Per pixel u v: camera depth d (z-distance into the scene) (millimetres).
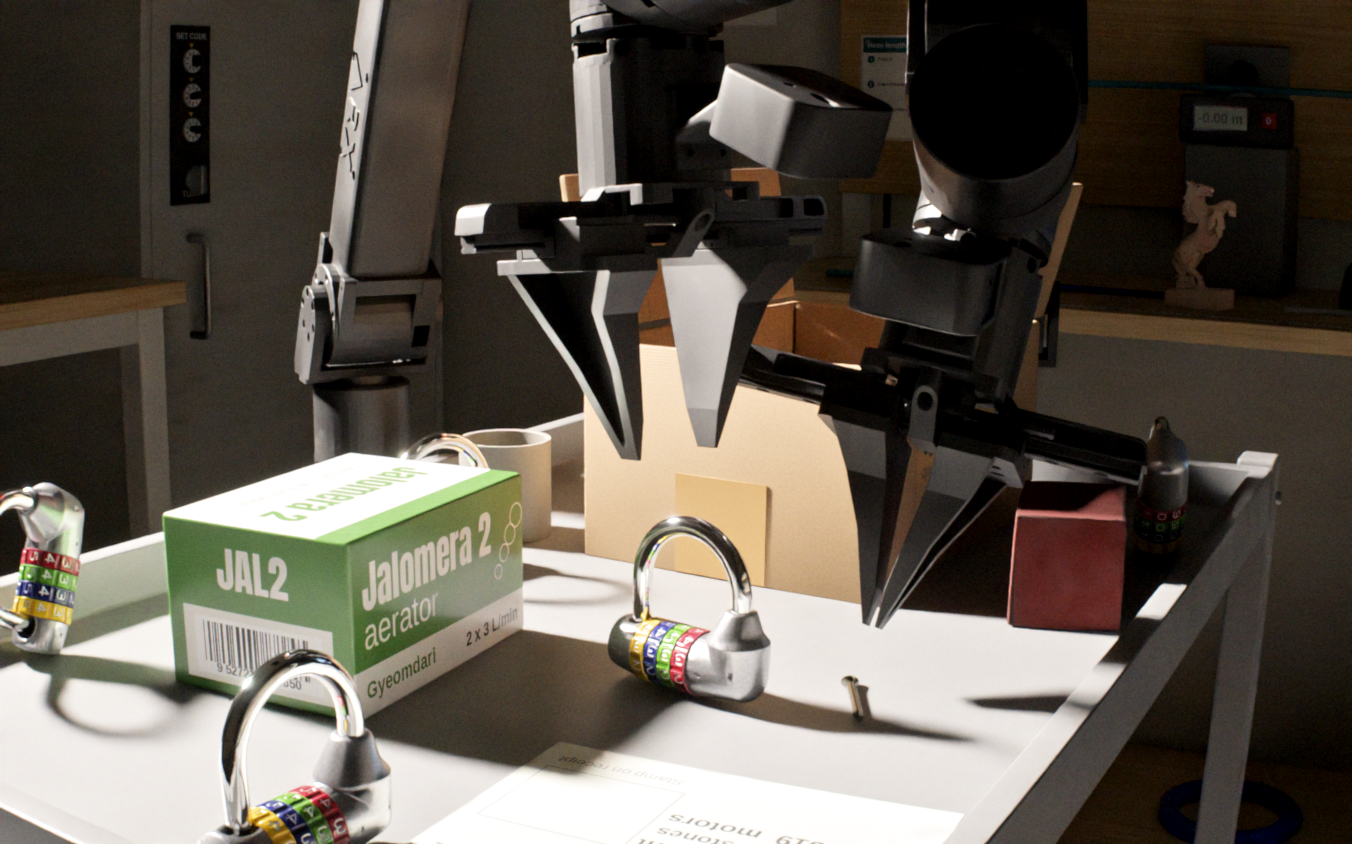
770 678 617
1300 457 2121
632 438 576
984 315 544
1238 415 2160
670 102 554
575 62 574
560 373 2717
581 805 492
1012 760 530
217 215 2232
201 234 2207
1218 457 2182
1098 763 528
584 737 553
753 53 2455
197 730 544
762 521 735
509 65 2682
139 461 1785
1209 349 2169
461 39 829
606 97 560
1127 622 683
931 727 563
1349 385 2072
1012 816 431
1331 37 1969
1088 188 2175
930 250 528
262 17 2267
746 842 466
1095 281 2082
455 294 2804
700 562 757
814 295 1899
